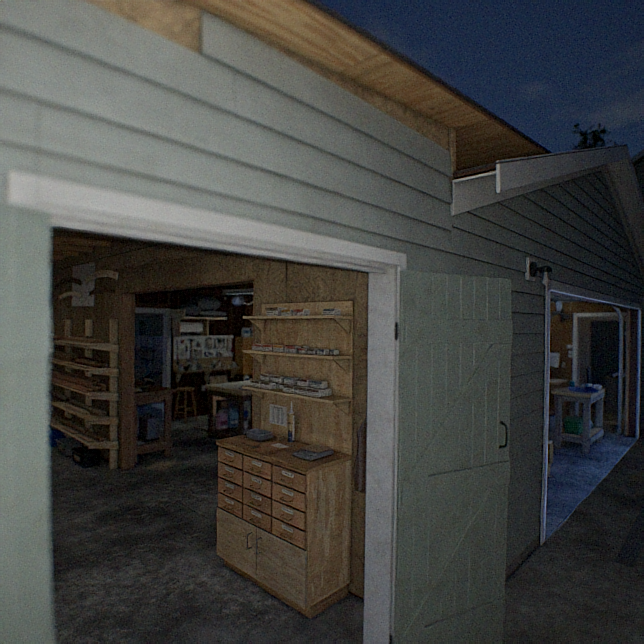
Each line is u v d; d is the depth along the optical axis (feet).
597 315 27.753
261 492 9.815
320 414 10.491
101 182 3.832
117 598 9.535
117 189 3.929
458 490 7.280
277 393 10.610
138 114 4.038
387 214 6.887
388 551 6.952
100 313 19.773
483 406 7.599
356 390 9.824
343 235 6.134
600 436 22.437
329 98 5.902
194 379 29.319
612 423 27.714
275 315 10.973
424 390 7.038
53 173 3.554
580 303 28.469
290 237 5.322
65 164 3.630
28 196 3.360
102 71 3.826
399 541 6.841
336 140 6.002
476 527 7.465
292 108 5.446
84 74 3.710
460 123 8.113
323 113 5.853
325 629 8.694
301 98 5.503
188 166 4.427
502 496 7.819
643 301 24.818
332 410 10.237
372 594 7.151
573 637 8.349
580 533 12.784
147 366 34.032
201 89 4.503
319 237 5.677
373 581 7.141
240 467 10.339
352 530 9.855
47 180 3.454
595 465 19.215
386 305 7.036
